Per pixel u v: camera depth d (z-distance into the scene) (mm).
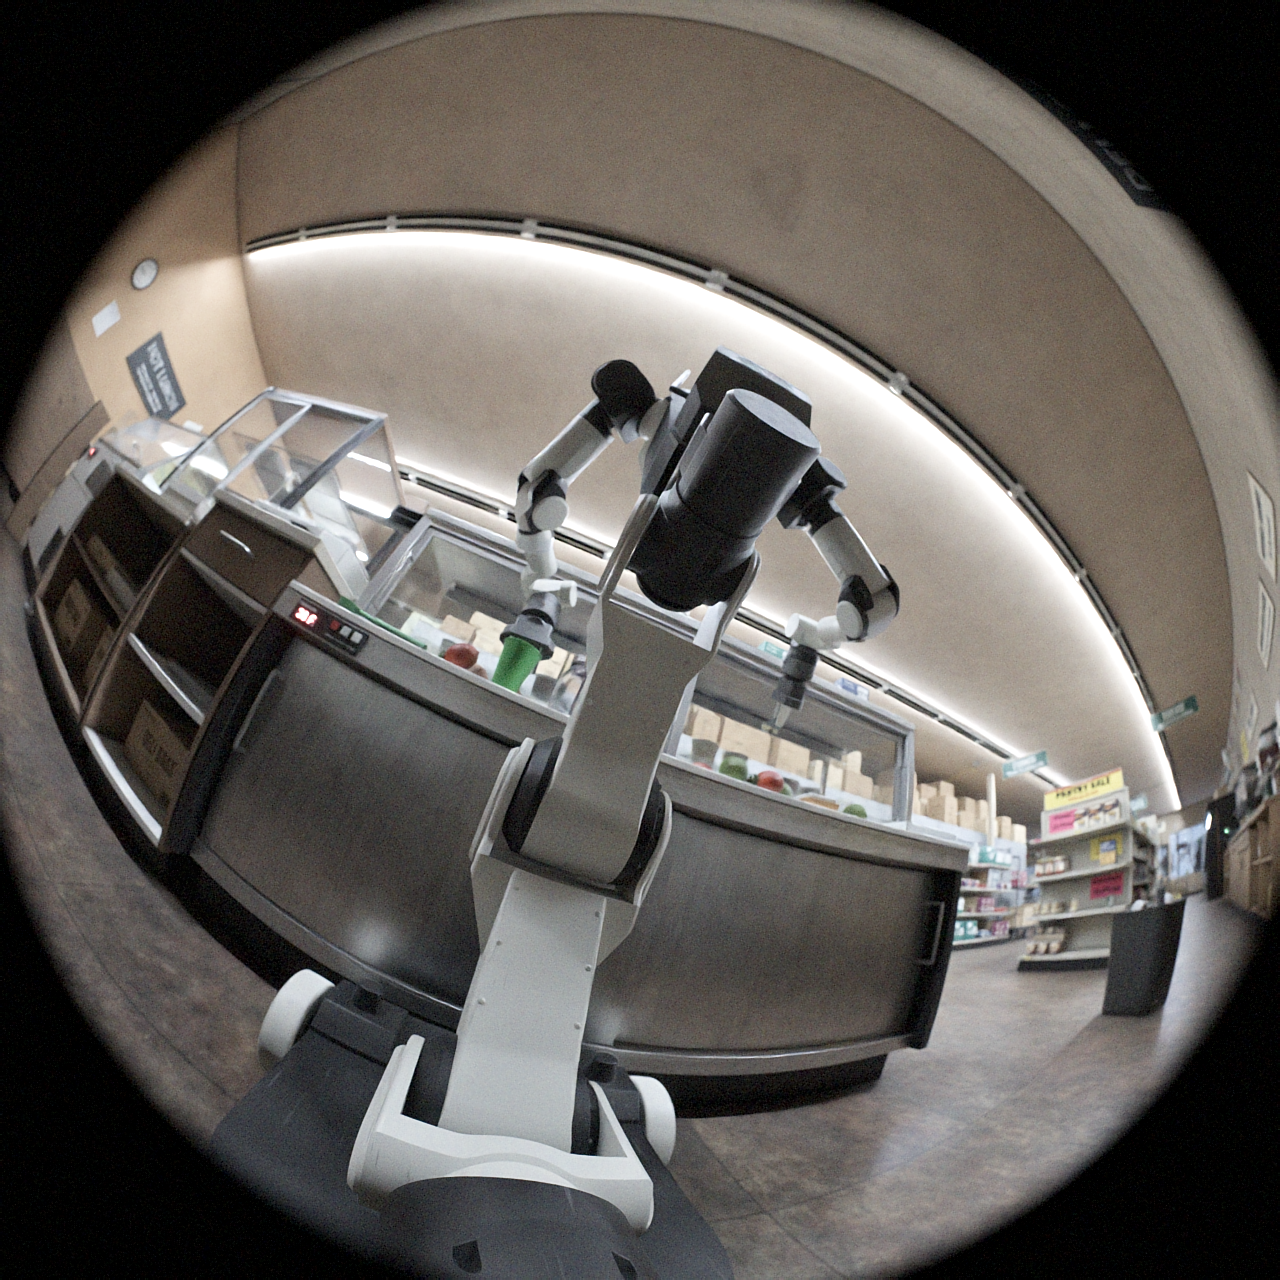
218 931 320
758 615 4025
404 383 2598
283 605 576
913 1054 661
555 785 358
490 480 3445
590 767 380
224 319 1439
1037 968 1402
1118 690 2668
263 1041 141
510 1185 58
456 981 465
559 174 1110
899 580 3004
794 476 347
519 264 1666
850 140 629
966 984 1487
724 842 755
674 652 452
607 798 370
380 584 915
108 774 252
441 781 621
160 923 188
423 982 443
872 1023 610
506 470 3291
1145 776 3659
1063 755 4205
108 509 447
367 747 597
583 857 352
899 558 2822
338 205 1024
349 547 887
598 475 3103
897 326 1460
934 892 832
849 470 2380
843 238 1155
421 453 3310
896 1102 398
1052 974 1181
